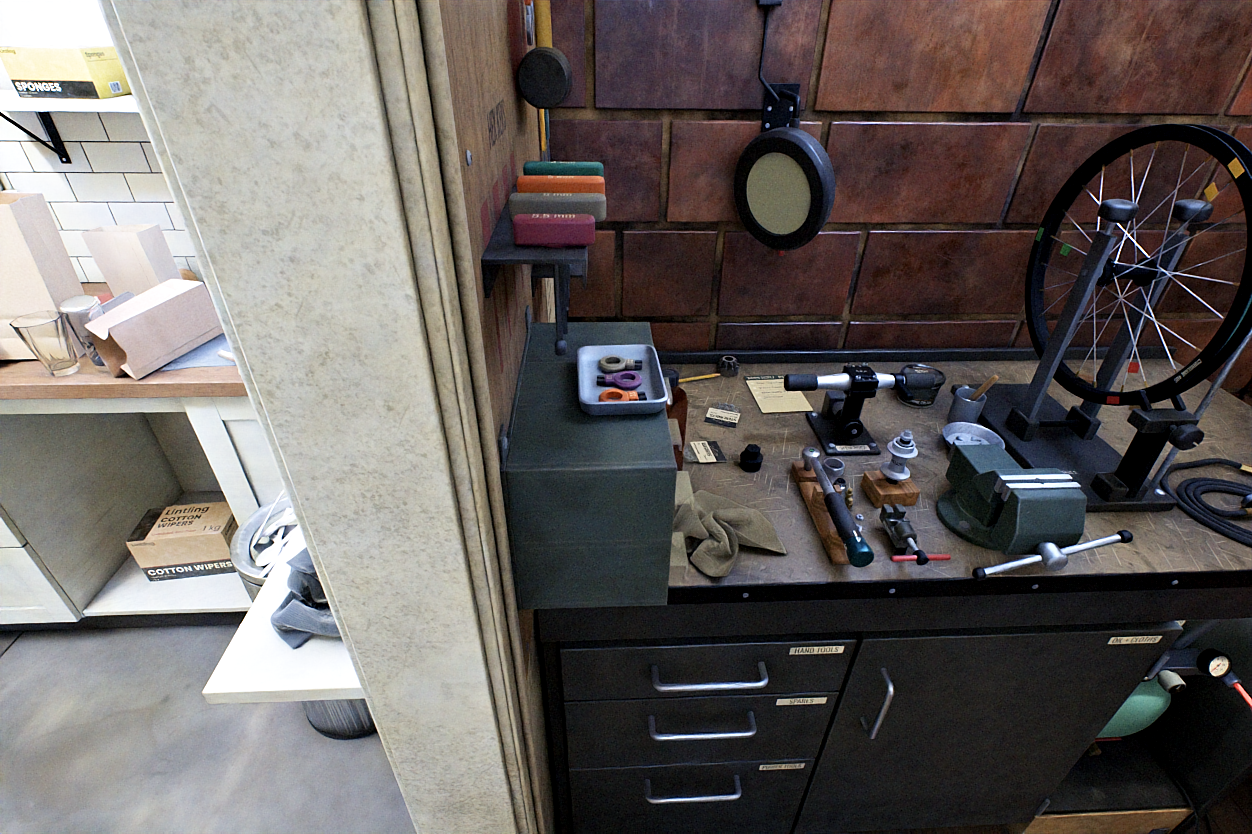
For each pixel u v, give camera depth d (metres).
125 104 1.374
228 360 1.416
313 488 0.409
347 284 0.333
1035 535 0.828
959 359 1.423
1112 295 1.372
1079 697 1.075
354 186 0.305
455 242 0.374
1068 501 0.823
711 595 0.864
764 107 1.119
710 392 1.292
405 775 0.617
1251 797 1.512
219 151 0.293
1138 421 0.912
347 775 1.523
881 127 1.155
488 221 0.477
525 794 0.671
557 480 0.523
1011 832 1.428
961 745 1.146
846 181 1.207
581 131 1.133
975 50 1.092
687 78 1.093
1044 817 1.351
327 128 0.290
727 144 1.158
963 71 1.109
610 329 0.745
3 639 1.832
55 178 1.634
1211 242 1.315
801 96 1.118
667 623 0.905
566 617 0.886
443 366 0.372
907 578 0.872
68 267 1.389
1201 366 0.844
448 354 0.369
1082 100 1.147
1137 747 1.469
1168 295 1.380
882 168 1.196
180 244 1.746
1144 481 1.032
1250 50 1.115
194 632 1.863
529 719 0.669
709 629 0.918
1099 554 0.917
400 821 1.438
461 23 0.390
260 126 0.288
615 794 1.184
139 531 1.813
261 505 1.570
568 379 0.643
